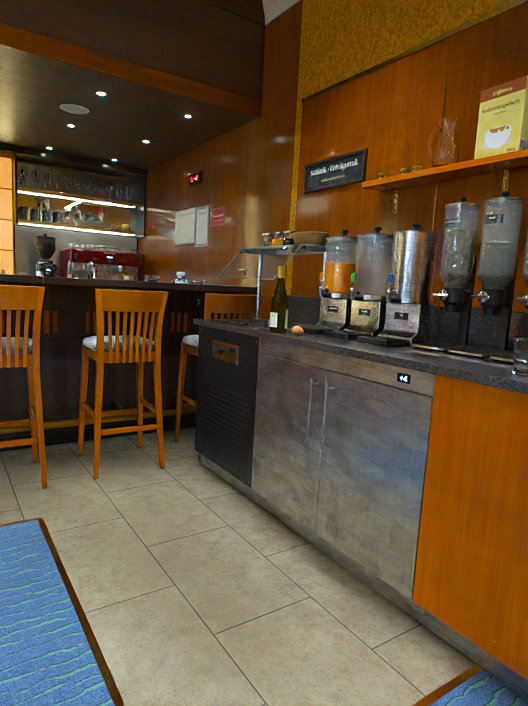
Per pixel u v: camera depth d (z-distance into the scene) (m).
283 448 2.205
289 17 3.184
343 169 2.776
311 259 3.053
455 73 2.182
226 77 3.308
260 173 3.521
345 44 2.768
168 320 3.534
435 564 1.542
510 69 1.976
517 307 1.983
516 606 1.327
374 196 2.603
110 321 2.662
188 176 4.502
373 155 2.599
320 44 2.943
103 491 2.572
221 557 2.010
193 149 4.399
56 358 3.138
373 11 2.588
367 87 2.619
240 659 1.467
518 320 1.897
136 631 1.561
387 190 2.528
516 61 1.955
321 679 1.408
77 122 3.832
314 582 1.872
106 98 3.287
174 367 3.600
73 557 1.953
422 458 1.571
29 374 2.792
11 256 4.797
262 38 3.413
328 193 2.903
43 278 2.776
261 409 2.345
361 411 1.791
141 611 1.656
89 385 3.278
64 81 3.038
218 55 3.255
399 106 2.446
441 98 2.245
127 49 2.937
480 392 1.395
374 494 1.750
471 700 1.363
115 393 3.384
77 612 1.635
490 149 1.952
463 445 1.446
